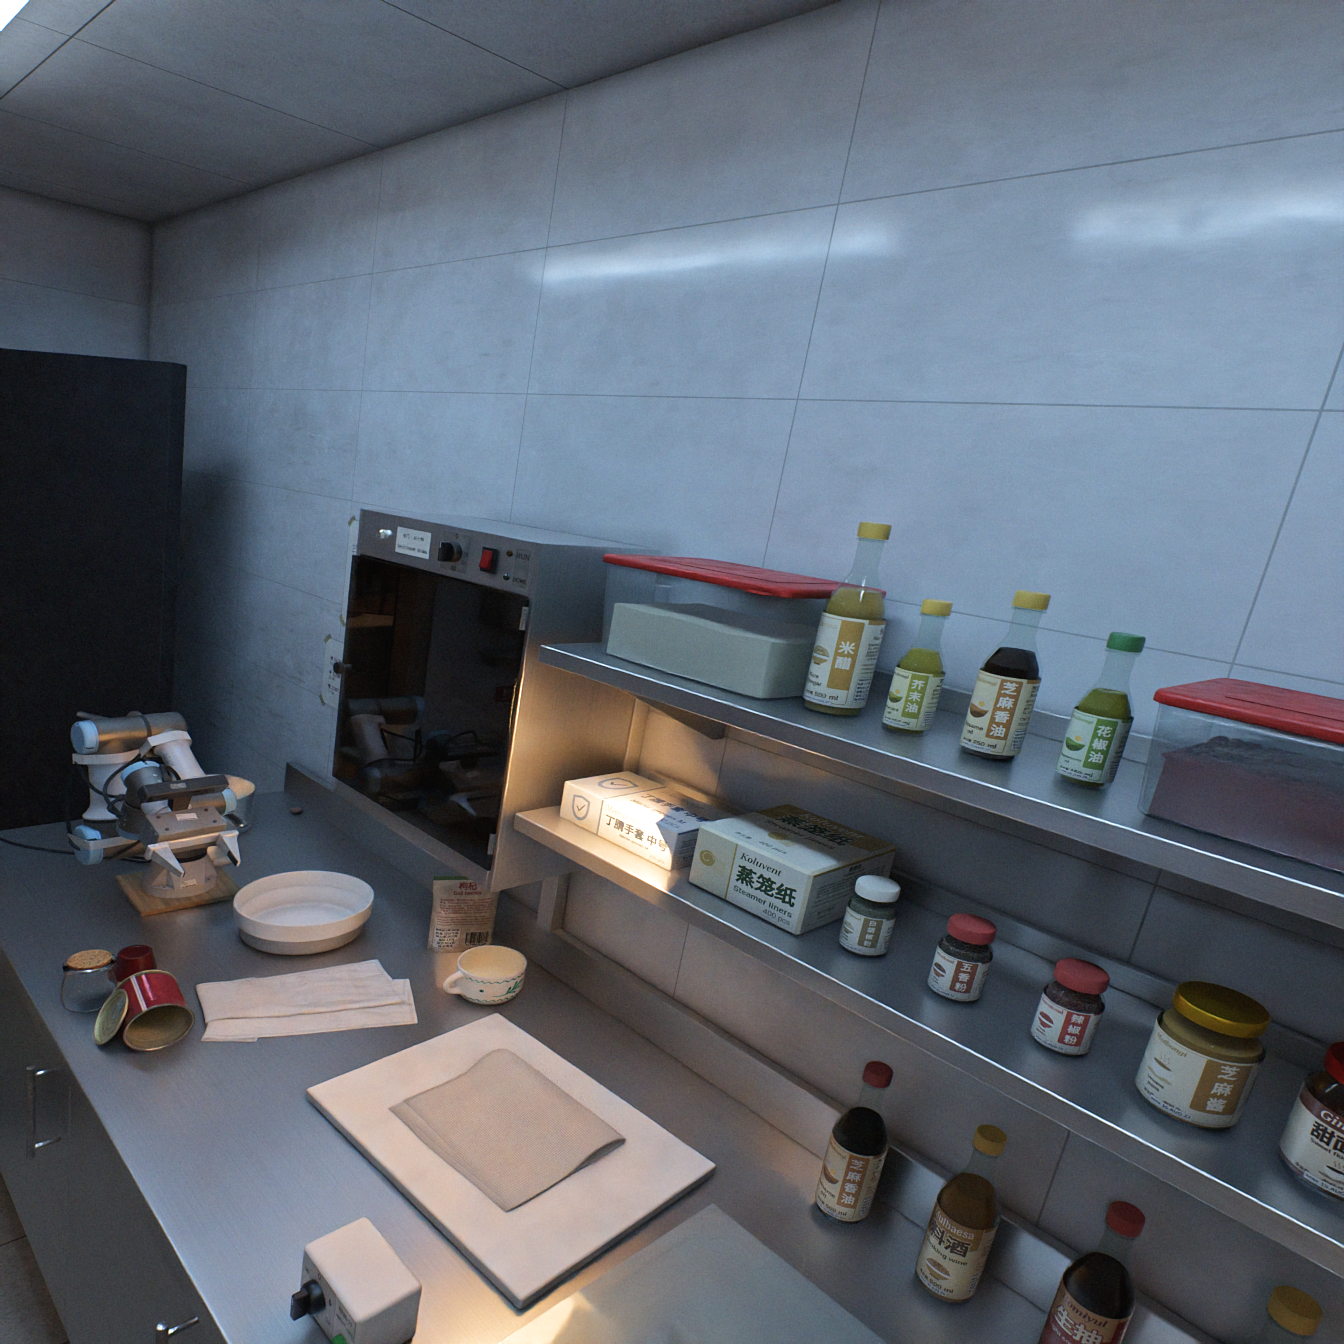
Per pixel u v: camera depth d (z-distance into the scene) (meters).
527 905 1.776
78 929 1.671
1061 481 1.033
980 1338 1.044
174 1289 1.112
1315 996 0.900
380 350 2.013
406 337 1.938
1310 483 0.875
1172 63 0.930
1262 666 0.912
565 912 1.697
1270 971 0.925
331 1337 0.946
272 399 2.396
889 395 1.173
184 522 2.881
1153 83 0.943
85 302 2.858
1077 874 1.050
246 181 2.312
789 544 1.295
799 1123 1.323
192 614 2.885
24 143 2.203
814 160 1.226
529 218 1.637
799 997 1.337
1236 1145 0.771
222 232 2.543
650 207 1.435
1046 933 1.067
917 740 0.967
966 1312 1.076
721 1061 1.420
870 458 1.198
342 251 2.098
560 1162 1.207
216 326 2.613
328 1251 0.976
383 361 2.007
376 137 1.886
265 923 1.625
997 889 1.117
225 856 1.901
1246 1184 0.724
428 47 1.450
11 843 1.967
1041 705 1.066
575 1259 1.067
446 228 1.813
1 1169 1.832
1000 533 1.085
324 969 1.631
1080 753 0.847
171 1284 1.119
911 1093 1.219
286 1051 1.400
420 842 1.538
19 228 2.698
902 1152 1.210
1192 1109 0.780
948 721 1.077
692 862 1.155
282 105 1.768
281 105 1.769
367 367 2.056
